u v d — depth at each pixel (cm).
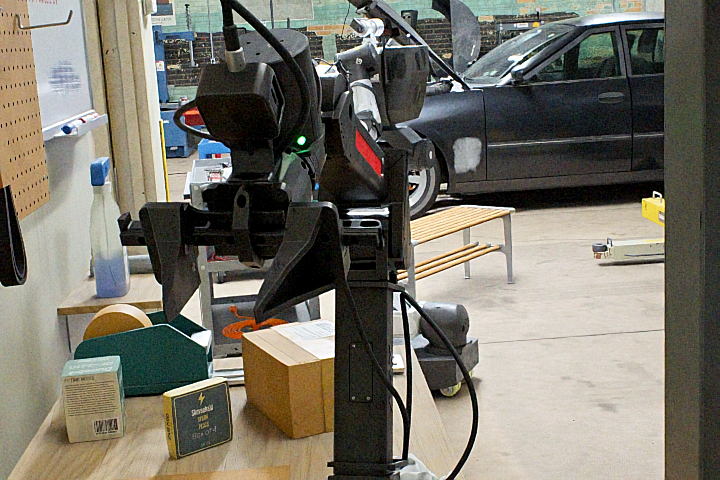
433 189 786.0
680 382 41.1
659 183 915.5
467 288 590.8
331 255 65.0
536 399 411.7
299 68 63.8
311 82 71.0
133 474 139.2
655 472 340.1
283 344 155.9
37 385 174.5
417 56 416.7
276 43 62.6
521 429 382.4
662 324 501.1
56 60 199.9
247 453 144.0
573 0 1435.2
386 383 97.7
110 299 195.7
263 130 65.6
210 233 66.8
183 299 63.8
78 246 214.0
